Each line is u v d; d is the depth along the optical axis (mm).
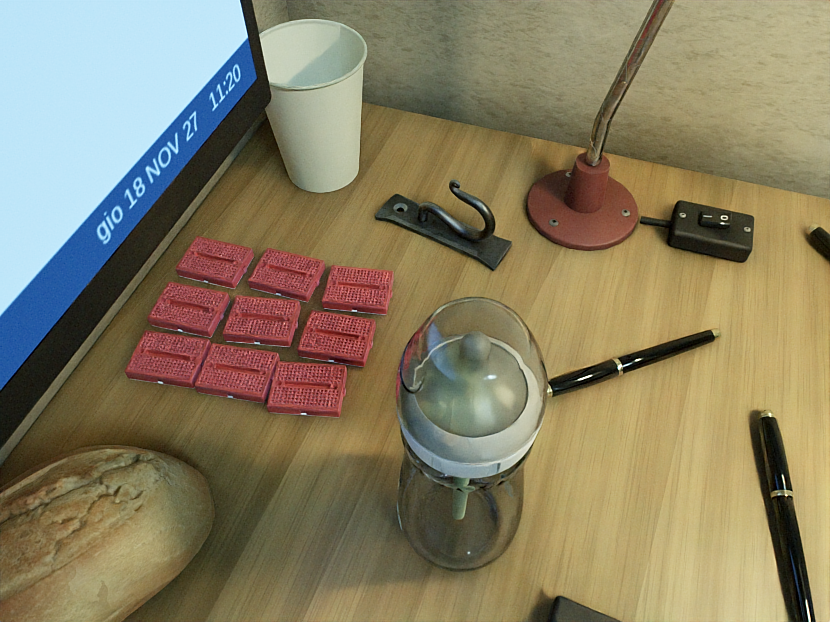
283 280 510
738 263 531
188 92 274
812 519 409
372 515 411
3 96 193
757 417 450
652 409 454
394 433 444
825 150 566
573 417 450
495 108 640
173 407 456
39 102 205
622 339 488
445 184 586
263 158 607
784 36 510
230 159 603
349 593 384
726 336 489
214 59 285
